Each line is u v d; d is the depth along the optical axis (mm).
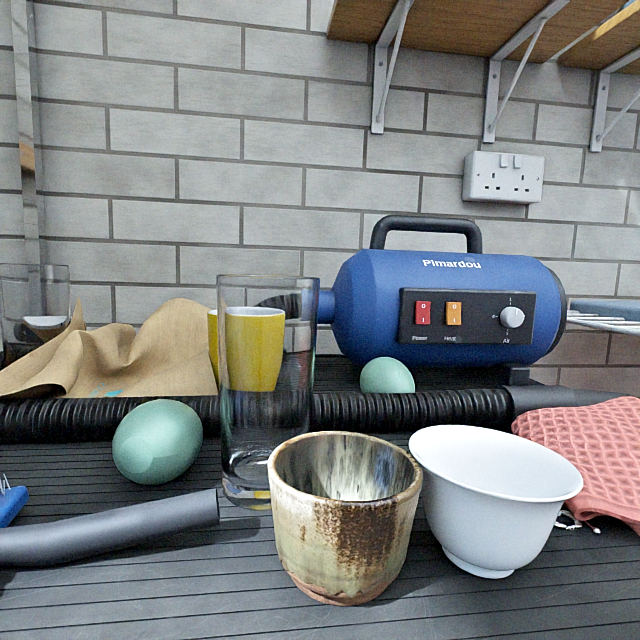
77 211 693
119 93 678
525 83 770
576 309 756
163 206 711
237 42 692
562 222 819
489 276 528
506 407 400
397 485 225
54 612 183
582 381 875
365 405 385
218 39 688
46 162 677
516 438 252
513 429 363
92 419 344
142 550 224
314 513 176
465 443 260
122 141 688
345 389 536
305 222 749
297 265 757
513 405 399
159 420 273
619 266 850
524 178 760
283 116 719
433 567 219
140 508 220
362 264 525
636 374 891
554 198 809
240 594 196
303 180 738
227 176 719
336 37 703
